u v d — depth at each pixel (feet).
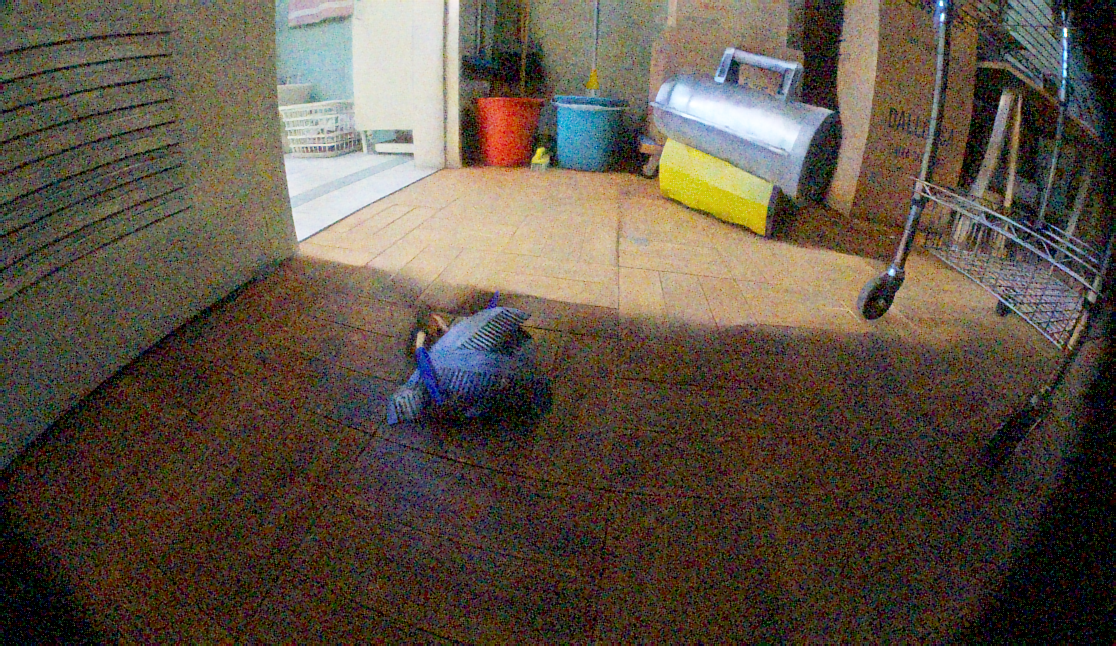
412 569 0.612
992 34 2.588
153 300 1.097
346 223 2.580
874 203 3.188
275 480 0.754
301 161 5.095
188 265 1.283
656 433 1.008
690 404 1.110
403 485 0.821
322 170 4.395
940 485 0.577
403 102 4.876
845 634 0.340
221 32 1.216
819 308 1.632
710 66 3.436
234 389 1.024
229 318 1.395
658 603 0.542
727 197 2.706
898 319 1.475
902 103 2.678
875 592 0.398
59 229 0.645
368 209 2.891
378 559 0.621
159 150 1.061
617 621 0.514
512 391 1.044
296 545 0.603
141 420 0.772
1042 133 2.473
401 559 0.631
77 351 0.714
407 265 1.995
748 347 1.375
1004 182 2.404
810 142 2.016
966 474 0.557
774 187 2.408
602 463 0.915
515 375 1.091
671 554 0.650
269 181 1.745
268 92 1.611
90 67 0.654
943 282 1.867
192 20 1.042
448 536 0.702
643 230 2.619
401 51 4.588
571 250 2.253
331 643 0.412
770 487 0.777
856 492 0.683
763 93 2.460
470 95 4.827
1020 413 0.466
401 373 1.223
